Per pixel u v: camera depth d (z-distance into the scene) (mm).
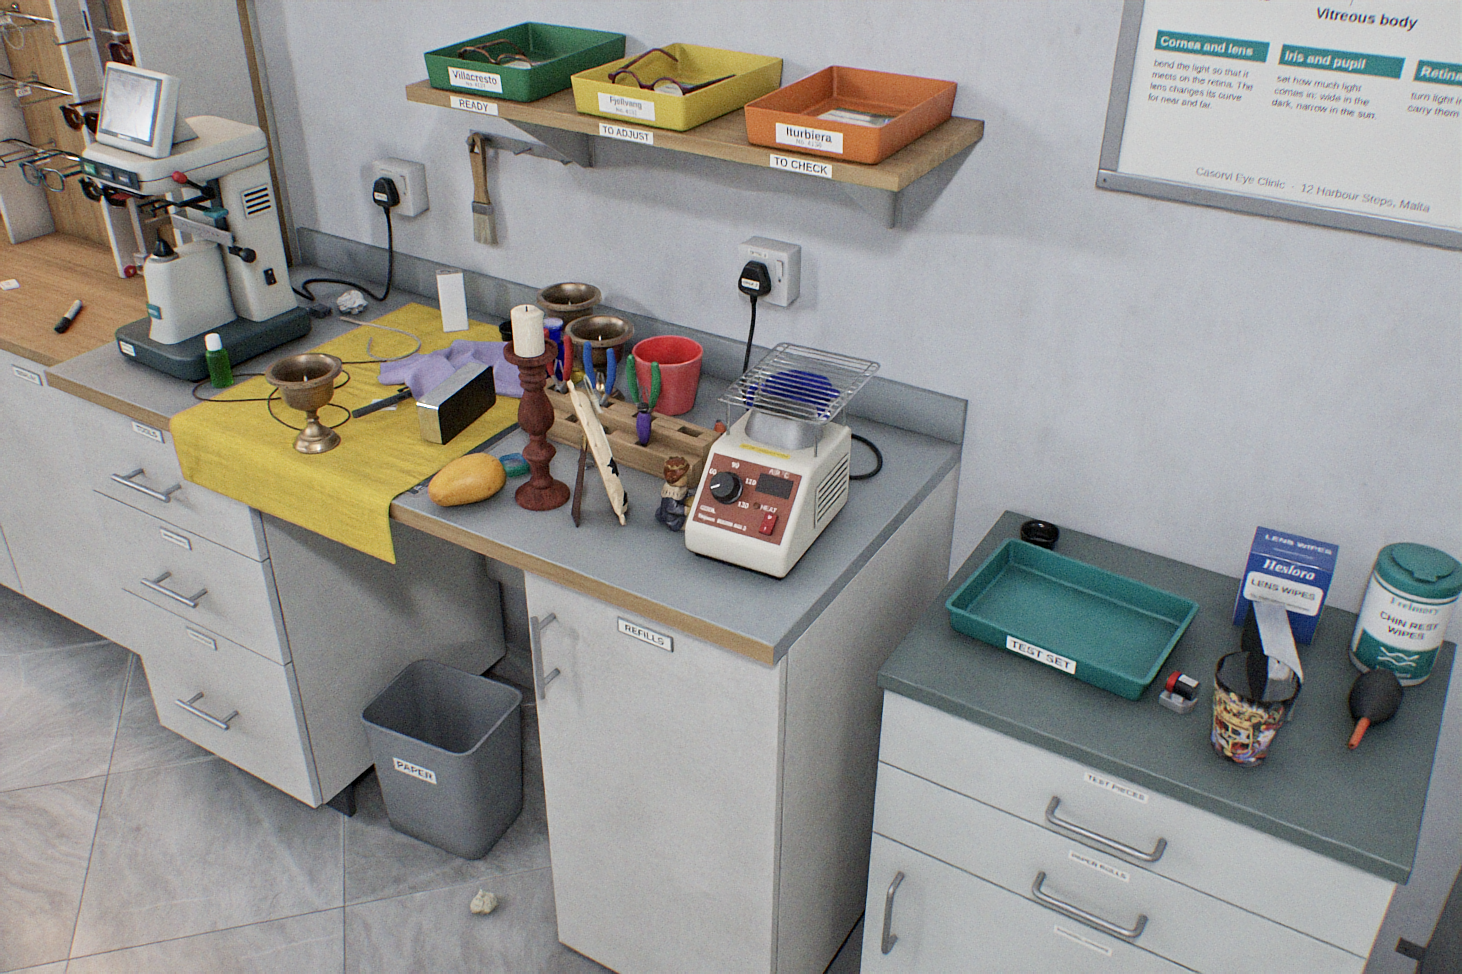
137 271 2709
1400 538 1654
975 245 1787
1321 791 1423
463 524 1738
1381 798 1414
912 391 1928
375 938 2225
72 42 2361
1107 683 1557
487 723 2434
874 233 1863
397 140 2287
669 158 1995
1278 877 1433
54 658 2876
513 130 2136
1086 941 1632
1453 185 1440
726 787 1710
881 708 1950
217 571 2174
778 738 1616
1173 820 1475
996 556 1750
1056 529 1831
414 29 2152
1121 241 1675
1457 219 1453
